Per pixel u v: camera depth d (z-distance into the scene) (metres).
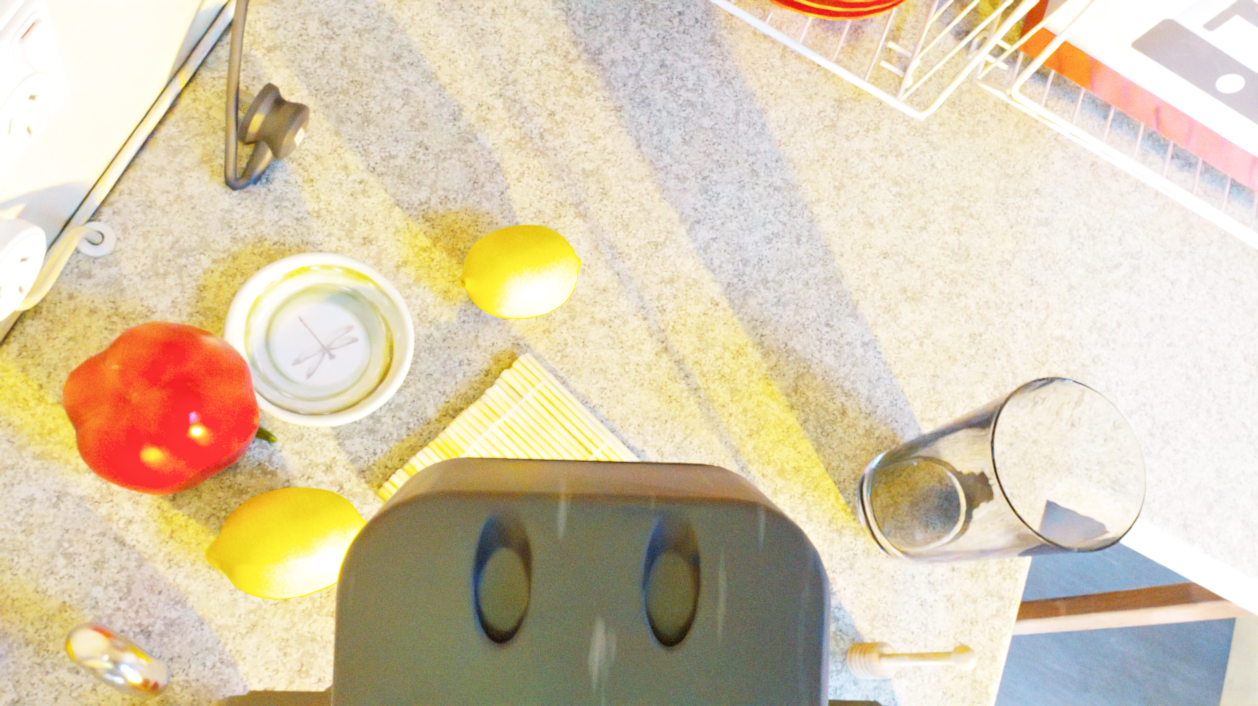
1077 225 0.790
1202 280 0.810
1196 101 0.777
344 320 0.602
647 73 0.721
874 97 0.771
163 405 0.499
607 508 0.103
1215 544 0.744
